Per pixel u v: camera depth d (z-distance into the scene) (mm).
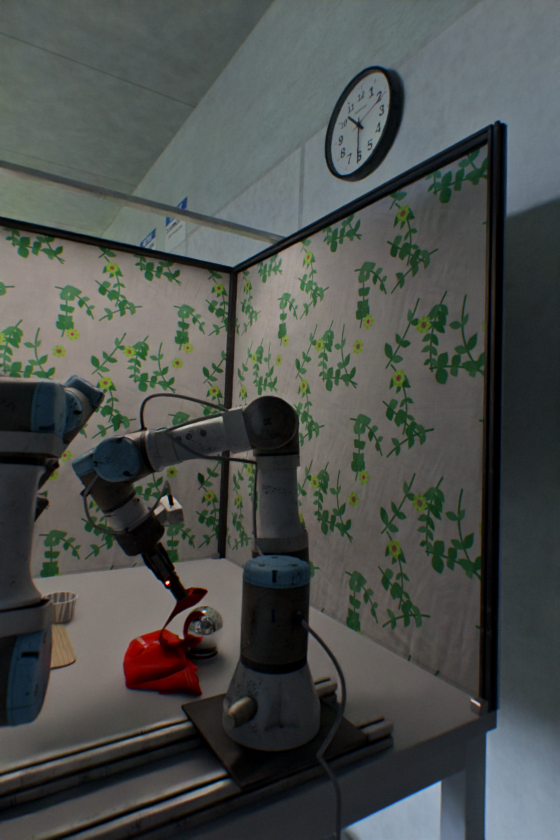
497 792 1098
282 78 2112
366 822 1430
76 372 1401
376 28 1608
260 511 790
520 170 1143
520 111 1152
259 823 560
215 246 2607
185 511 1557
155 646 894
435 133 1368
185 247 2990
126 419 1470
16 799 554
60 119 3159
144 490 1492
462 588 848
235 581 1373
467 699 810
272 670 632
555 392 1043
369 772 644
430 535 912
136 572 1420
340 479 1139
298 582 647
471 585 834
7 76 2776
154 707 754
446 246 922
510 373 1133
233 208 2447
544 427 1059
